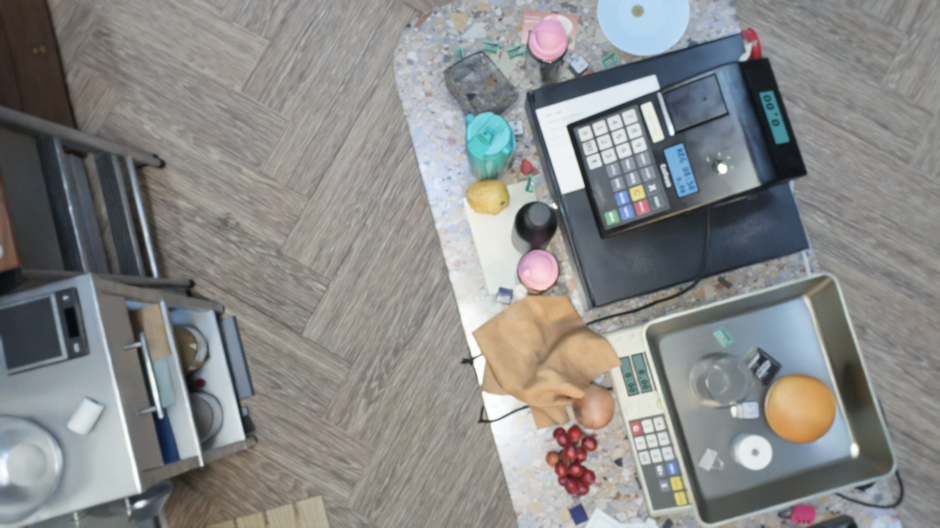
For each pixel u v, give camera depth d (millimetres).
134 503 1791
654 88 1533
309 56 2631
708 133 1415
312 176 2592
